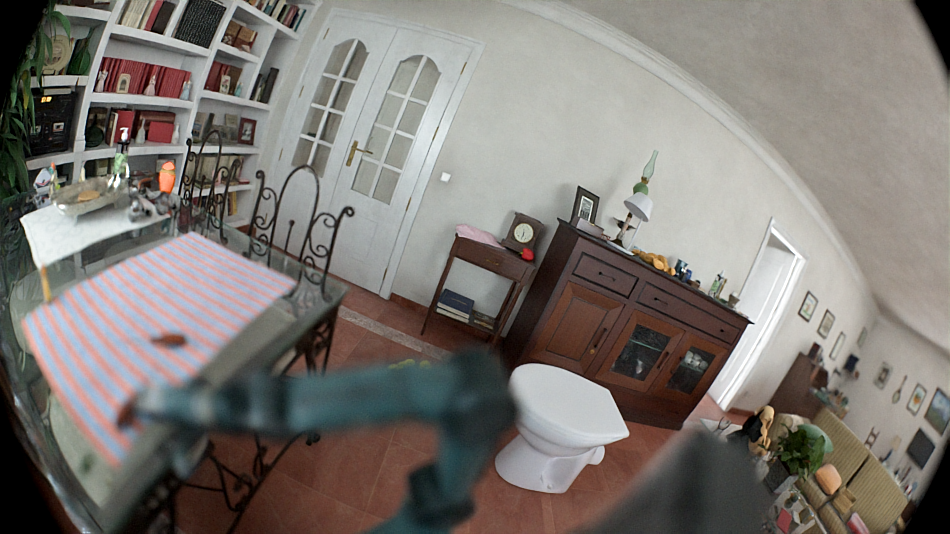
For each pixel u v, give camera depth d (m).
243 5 1.151
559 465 1.235
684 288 1.766
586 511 1.137
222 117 1.828
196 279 0.525
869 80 0.427
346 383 0.267
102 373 0.190
